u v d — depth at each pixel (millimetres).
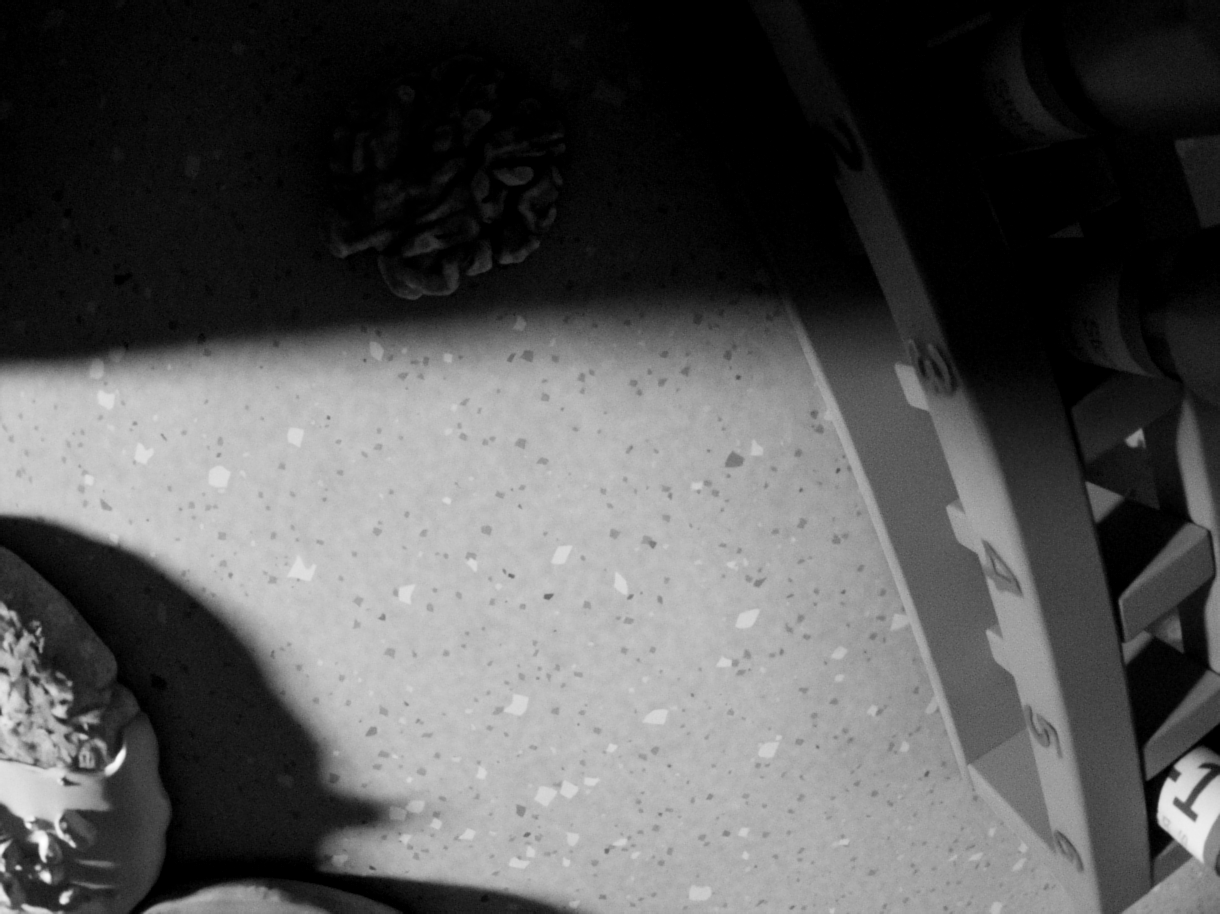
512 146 110
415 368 125
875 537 138
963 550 136
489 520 130
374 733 134
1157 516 99
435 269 114
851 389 129
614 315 127
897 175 78
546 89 120
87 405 119
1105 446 86
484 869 141
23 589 115
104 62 110
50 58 108
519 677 135
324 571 129
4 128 109
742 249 127
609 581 134
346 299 122
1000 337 82
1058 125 68
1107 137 80
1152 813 101
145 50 110
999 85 71
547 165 116
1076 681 91
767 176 122
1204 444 88
